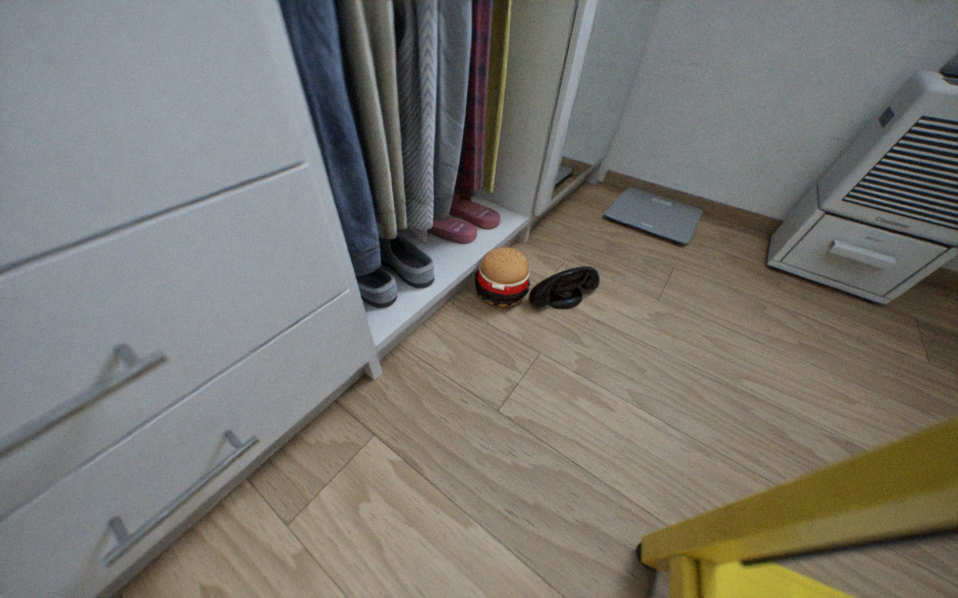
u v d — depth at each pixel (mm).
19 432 236
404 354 773
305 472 589
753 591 380
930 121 712
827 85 925
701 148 1172
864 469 238
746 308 923
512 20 744
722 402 716
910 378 778
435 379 729
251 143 303
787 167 1069
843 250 893
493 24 607
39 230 225
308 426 646
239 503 552
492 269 814
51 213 226
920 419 705
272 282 387
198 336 346
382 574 495
